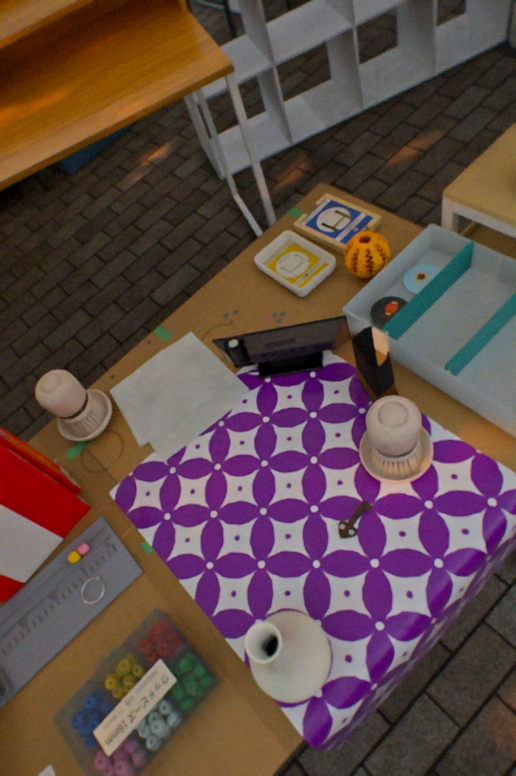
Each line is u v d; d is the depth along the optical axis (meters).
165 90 1.203
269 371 0.793
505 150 0.813
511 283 0.758
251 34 2.017
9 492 0.635
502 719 1.084
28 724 0.639
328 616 0.609
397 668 0.605
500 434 0.661
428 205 1.838
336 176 2.039
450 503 0.633
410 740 1.107
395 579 0.606
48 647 0.675
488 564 0.637
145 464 0.778
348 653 0.581
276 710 0.577
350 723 0.606
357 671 0.571
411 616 0.585
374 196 1.930
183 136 2.461
